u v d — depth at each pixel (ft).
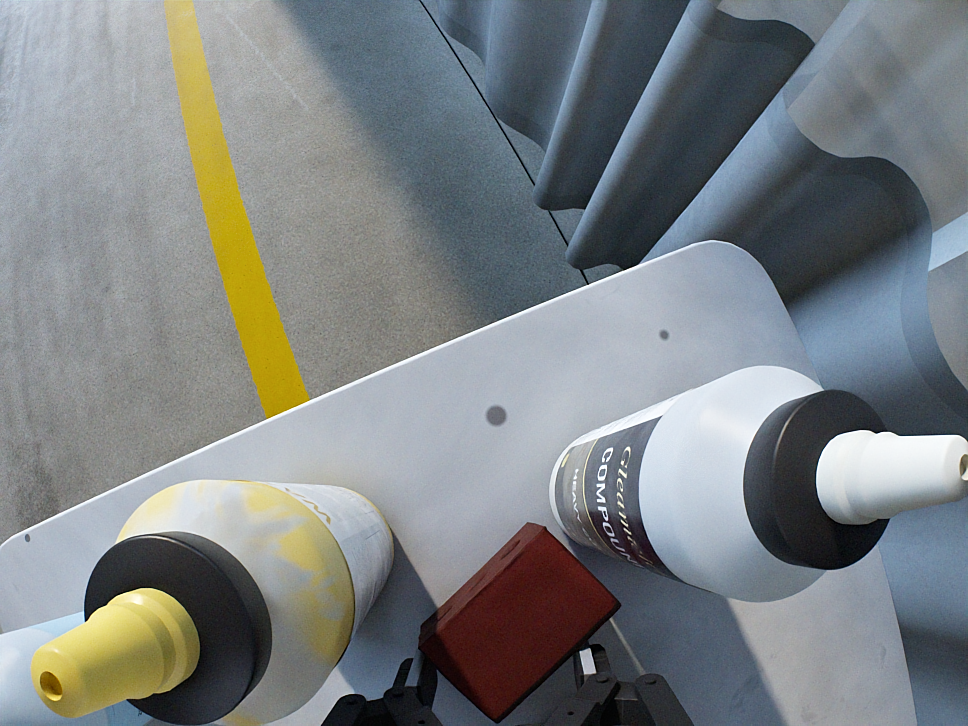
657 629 0.878
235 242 3.526
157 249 3.491
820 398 0.339
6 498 3.062
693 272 1.012
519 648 0.707
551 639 0.711
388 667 0.844
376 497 0.901
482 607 0.716
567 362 0.962
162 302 3.418
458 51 3.943
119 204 3.549
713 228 1.828
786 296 2.039
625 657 0.866
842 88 4.223
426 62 3.903
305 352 3.404
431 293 3.520
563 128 2.623
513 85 3.124
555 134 2.738
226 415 3.299
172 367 3.336
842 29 4.463
